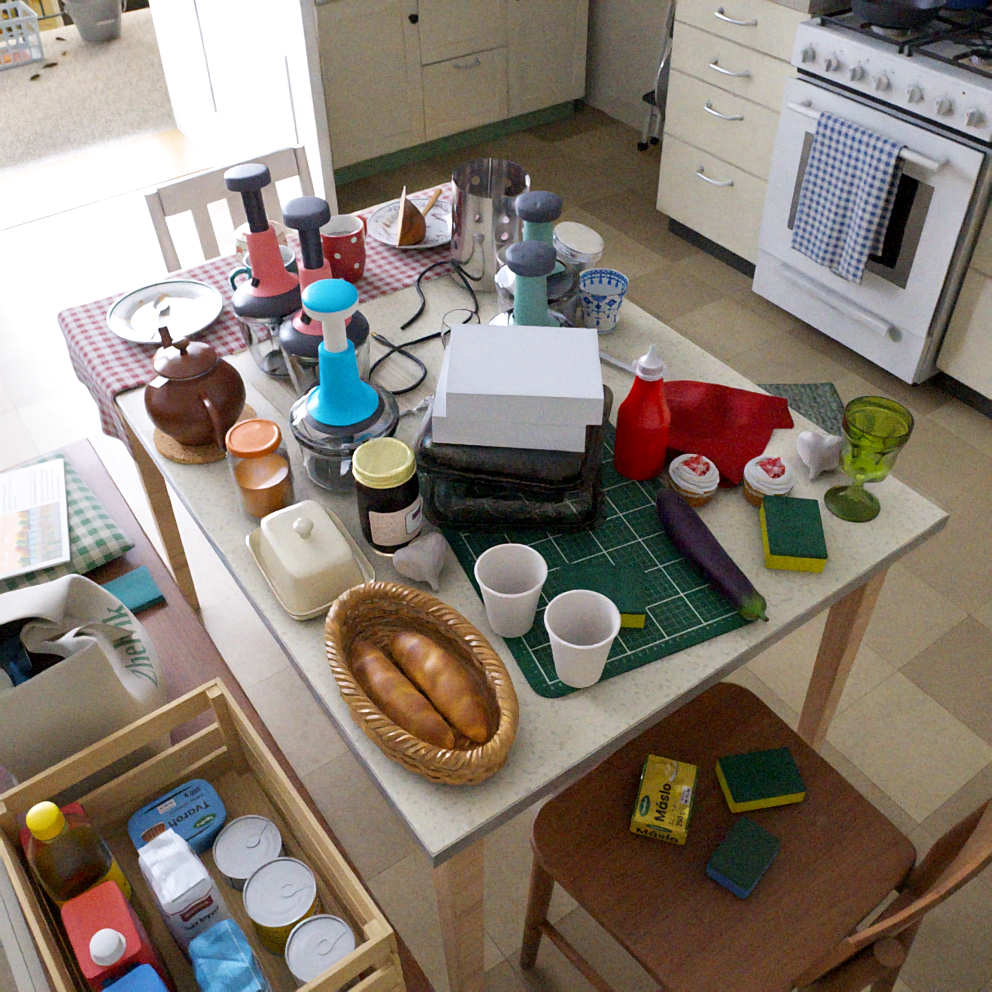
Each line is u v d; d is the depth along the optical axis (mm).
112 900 993
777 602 1159
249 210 1352
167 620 1538
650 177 3699
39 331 2982
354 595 1092
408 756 975
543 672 1085
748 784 1278
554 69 3910
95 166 3843
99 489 1764
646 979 1566
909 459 2495
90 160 3886
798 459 1346
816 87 2475
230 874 1177
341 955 1035
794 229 2638
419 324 1602
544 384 1123
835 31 2393
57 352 2896
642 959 1148
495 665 1019
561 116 4115
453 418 1131
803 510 1227
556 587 1177
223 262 1758
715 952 1151
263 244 1376
